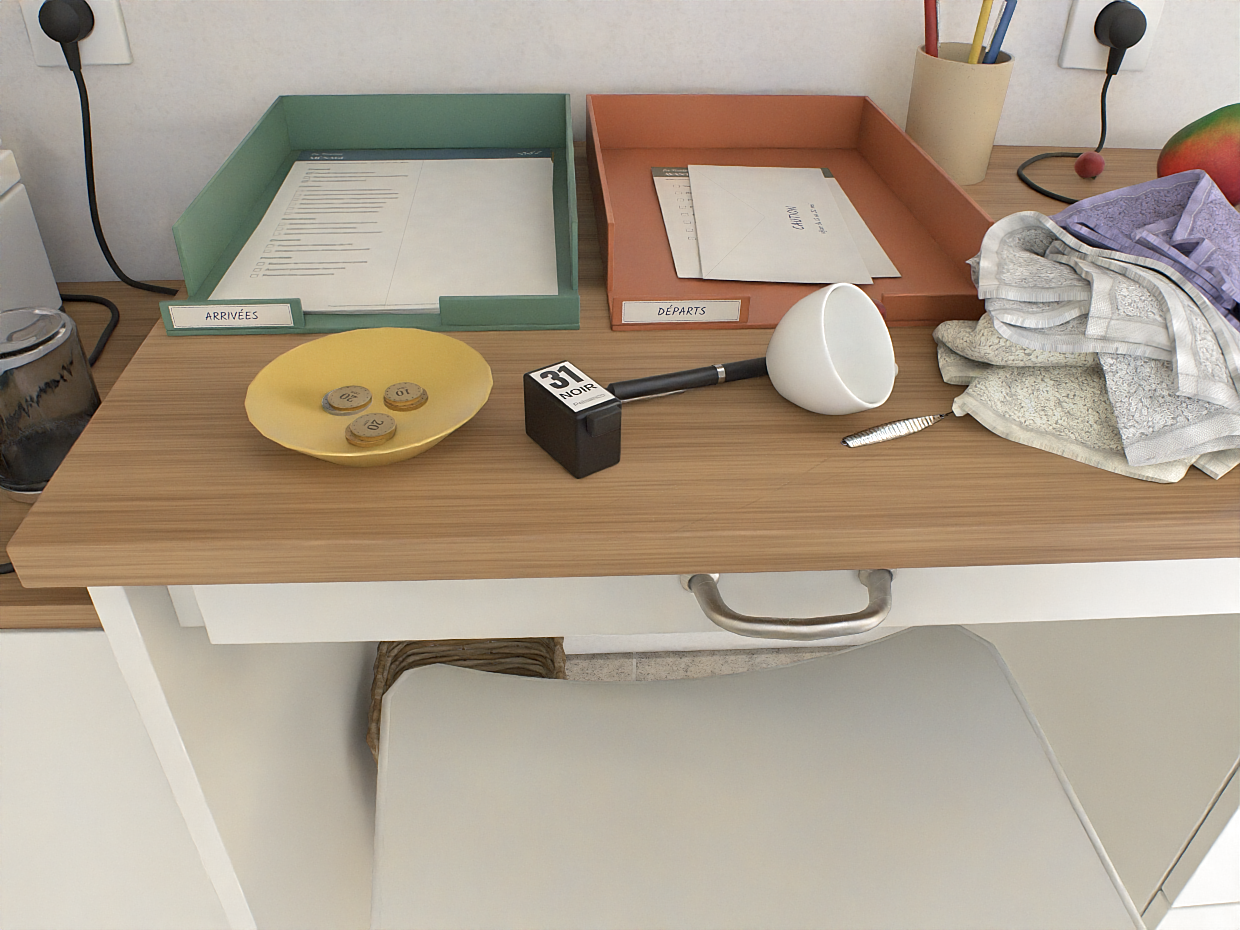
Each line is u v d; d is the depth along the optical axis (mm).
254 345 564
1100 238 558
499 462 475
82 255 924
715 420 508
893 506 453
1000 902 600
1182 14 849
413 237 675
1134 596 546
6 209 763
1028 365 514
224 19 810
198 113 854
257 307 563
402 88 853
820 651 1294
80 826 698
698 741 708
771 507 450
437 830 624
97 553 421
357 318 584
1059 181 821
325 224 692
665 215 719
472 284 616
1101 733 821
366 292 605
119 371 789
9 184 769
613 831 646
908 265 662
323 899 845
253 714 671
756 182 777
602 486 461
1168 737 726
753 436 497
